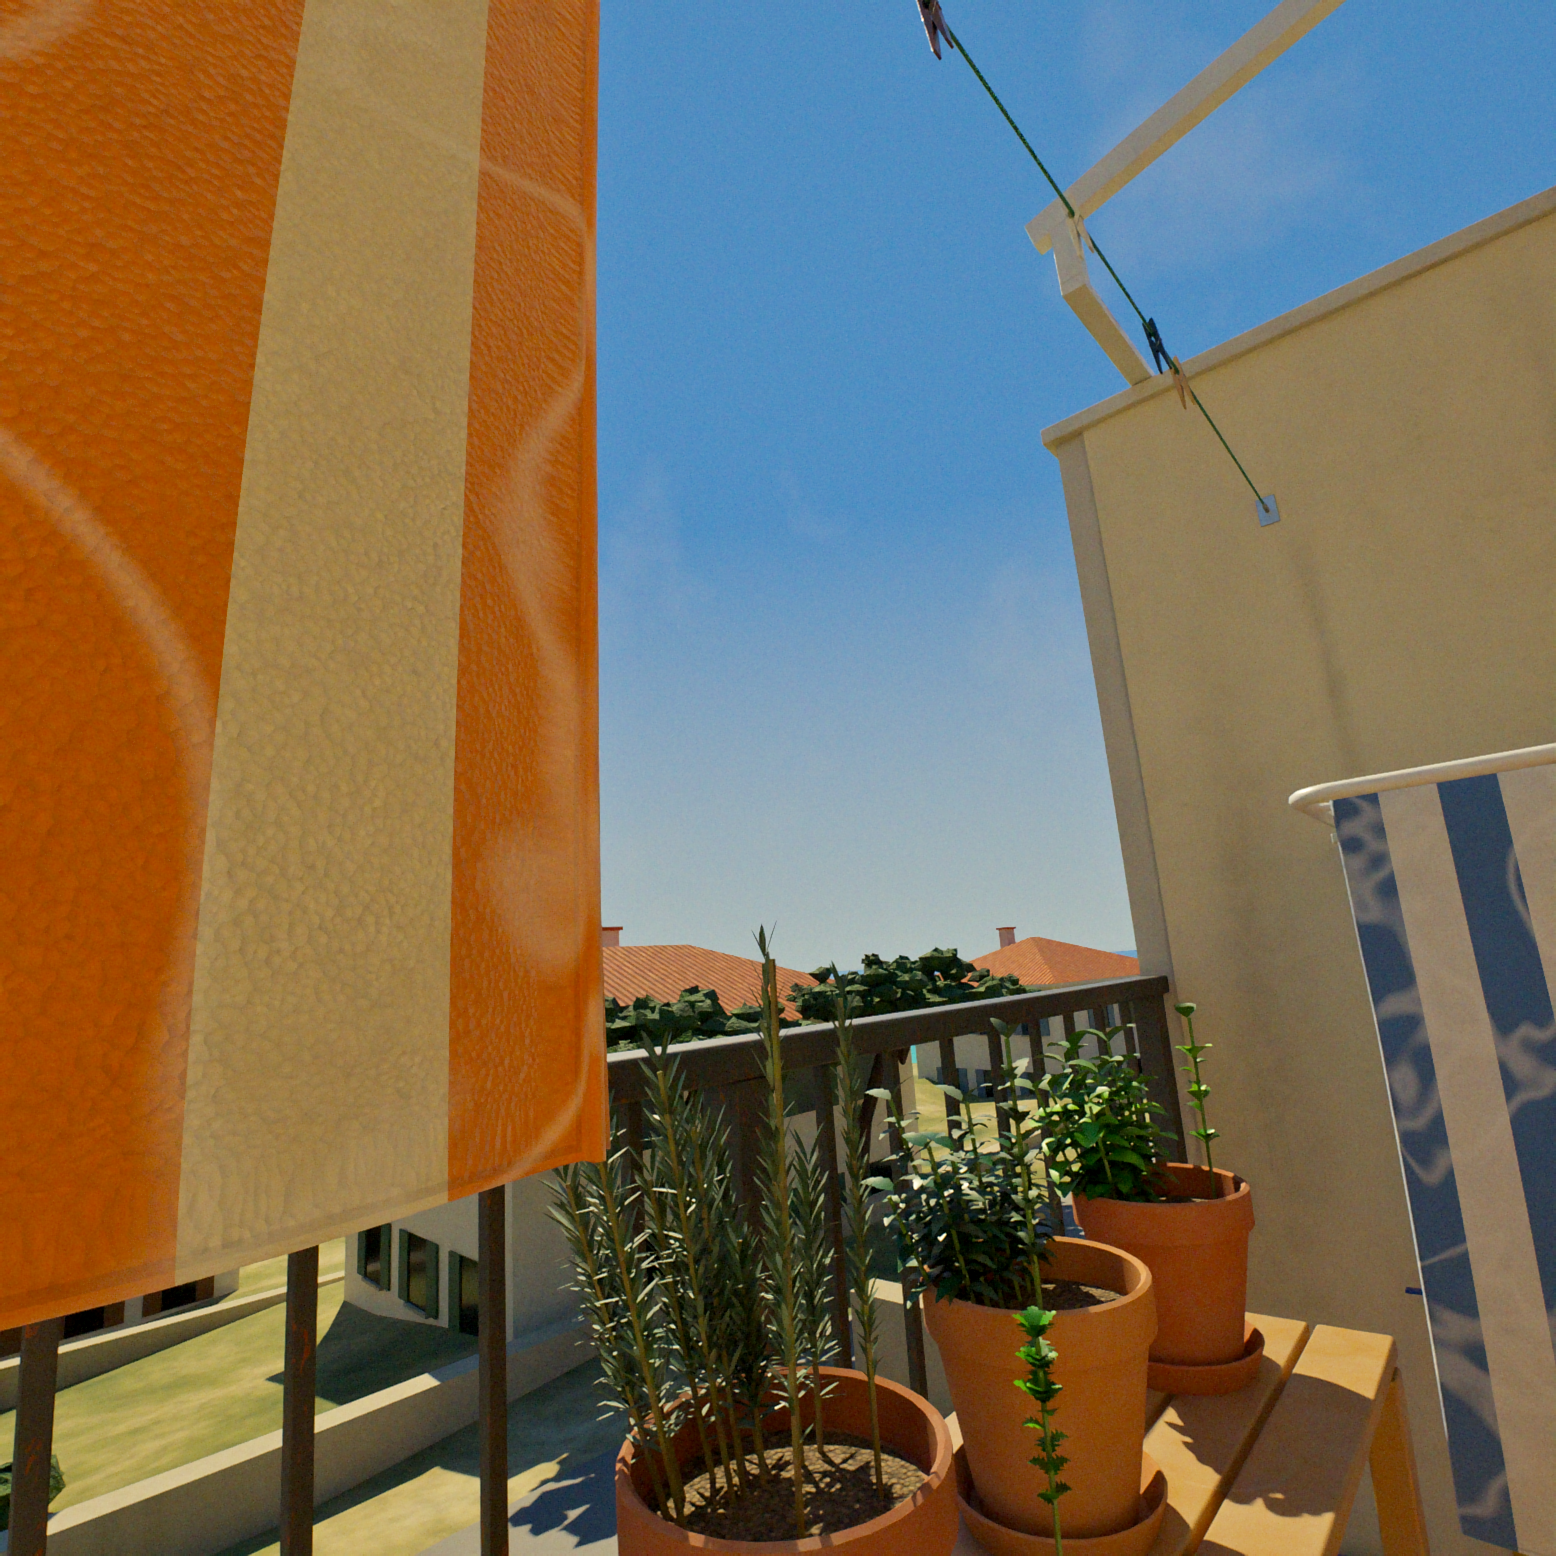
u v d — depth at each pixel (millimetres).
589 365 267
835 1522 335
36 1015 124
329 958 163
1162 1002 1383
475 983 193
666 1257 399
